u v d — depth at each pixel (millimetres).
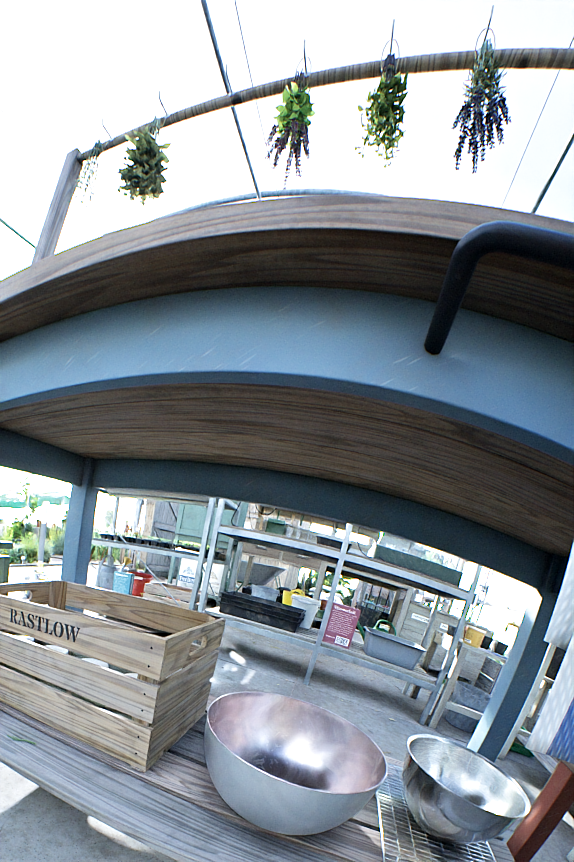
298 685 1928
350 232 93
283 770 654
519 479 310
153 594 2589
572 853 742
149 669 521
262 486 753
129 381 243
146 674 526
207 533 1929
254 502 776
